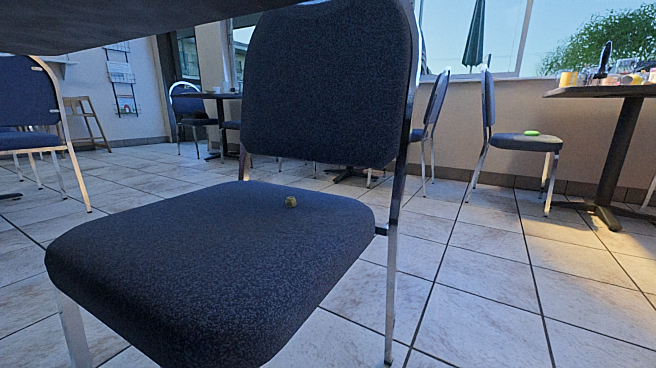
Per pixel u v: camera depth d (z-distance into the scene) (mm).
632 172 1859
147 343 236
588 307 894
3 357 692
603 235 1409
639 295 955
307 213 429
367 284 996
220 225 381
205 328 220
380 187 2205
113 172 2584
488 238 1361
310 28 544
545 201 1796
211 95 2664
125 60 3979
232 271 277
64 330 424
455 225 1507
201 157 3376
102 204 1754
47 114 1424
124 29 306
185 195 511
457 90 2274
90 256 309
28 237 1316
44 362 680
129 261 296
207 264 289
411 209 1738
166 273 274
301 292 277
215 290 251
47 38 353
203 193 521
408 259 1163
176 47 4359
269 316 239
